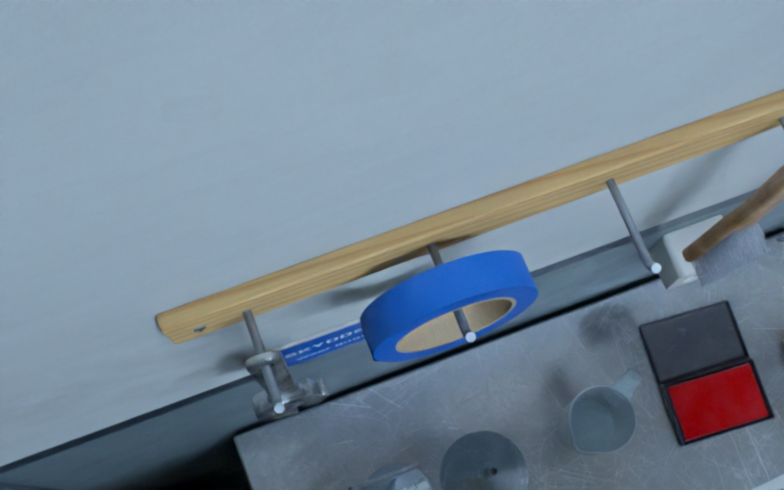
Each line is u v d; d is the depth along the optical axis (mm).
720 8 511
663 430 1285
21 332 596
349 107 459
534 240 872
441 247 719
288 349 913
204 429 1199
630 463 1275
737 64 610
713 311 1317
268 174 501
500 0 413
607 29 483
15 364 654
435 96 484
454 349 1330
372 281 797
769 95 699
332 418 1286
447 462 1258
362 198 591
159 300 636
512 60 477
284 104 431
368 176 558
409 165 566
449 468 1252
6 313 555
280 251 631
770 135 821
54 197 436
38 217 449
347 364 1131
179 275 603
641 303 1322
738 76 634
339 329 911
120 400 875
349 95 447
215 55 371
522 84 511
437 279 671
